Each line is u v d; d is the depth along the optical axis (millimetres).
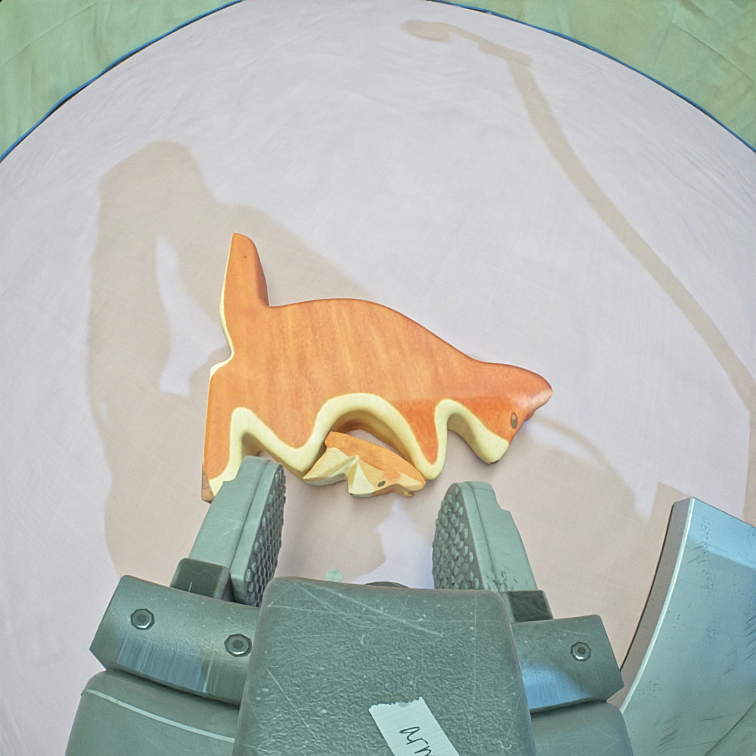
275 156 270
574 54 435
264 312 179
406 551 170
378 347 174
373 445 160
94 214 248
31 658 125
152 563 160
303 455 155
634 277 239
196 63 364
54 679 123
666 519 176
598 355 213
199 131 288
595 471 186
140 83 351
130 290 219
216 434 156
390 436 173
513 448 190
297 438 157
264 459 114
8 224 252
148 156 276
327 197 251
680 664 126
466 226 245
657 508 178
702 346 221
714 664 122
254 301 181
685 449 192
